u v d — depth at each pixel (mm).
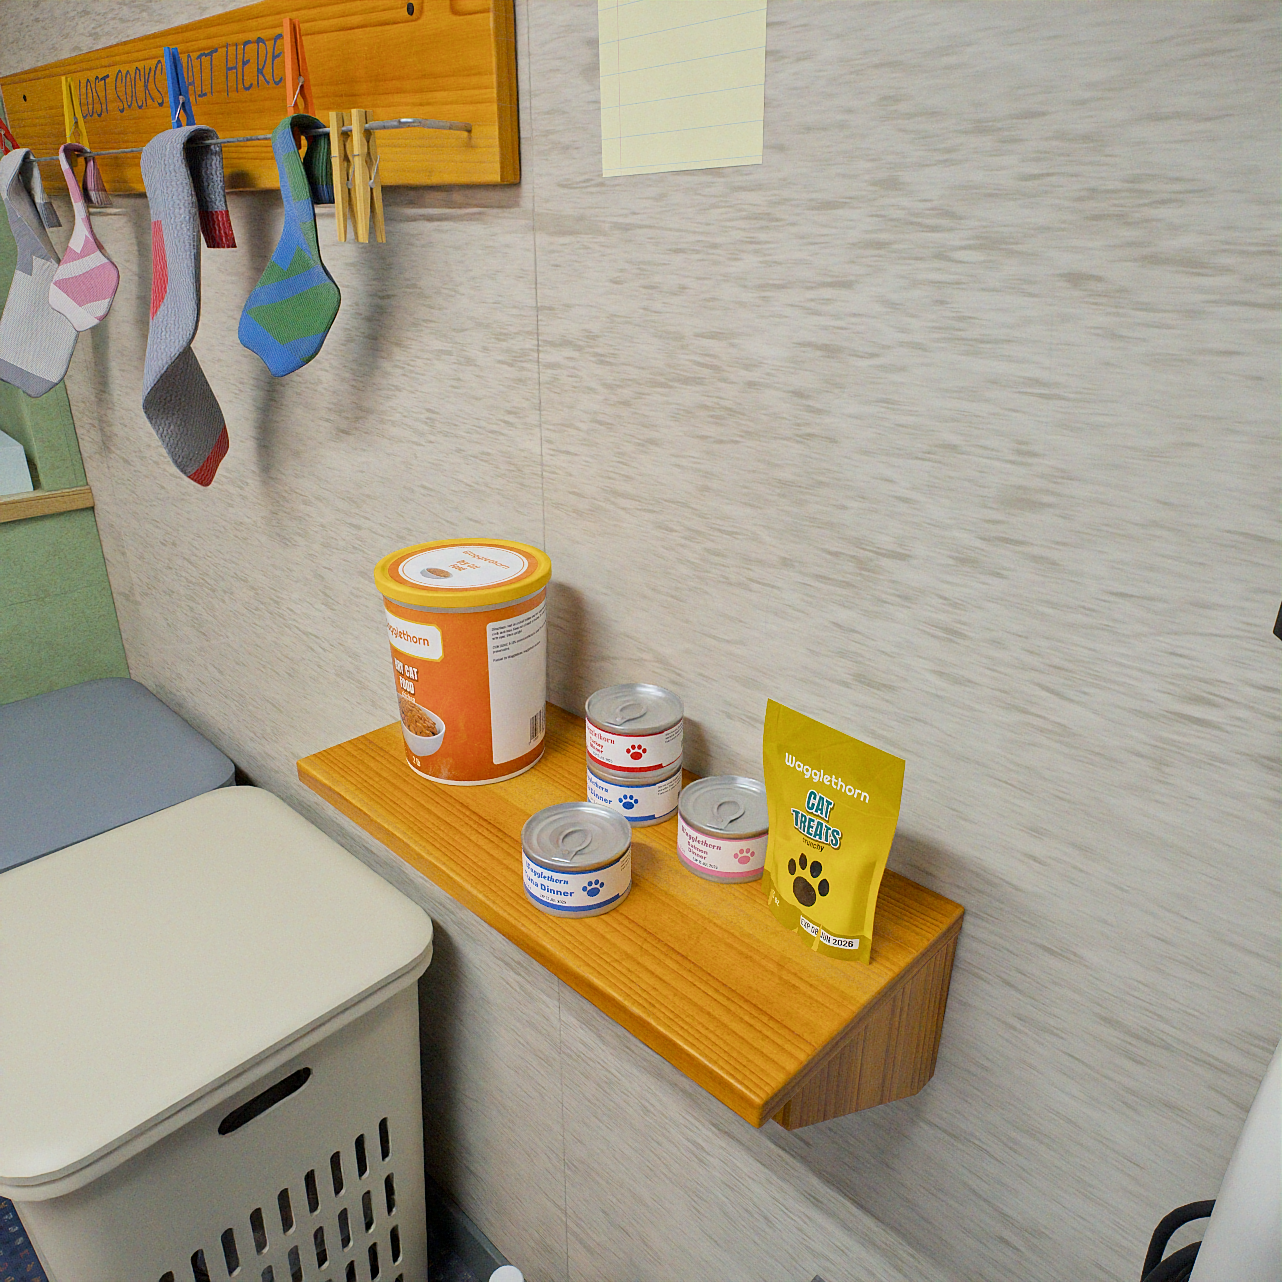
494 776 697
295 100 714
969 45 444
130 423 1332
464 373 776
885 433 529
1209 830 468
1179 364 421
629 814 646
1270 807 446
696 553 654
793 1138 758
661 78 565
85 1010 897
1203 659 448
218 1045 862
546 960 549
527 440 745
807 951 542
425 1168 1347
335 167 694
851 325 525
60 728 1387
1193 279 408
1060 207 436
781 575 608
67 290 1113
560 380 700
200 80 898
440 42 659
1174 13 387
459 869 608
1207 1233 290
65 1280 847
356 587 1007
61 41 1136
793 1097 477
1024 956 562
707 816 603
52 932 994
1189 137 395
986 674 528
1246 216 389
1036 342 460
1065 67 419
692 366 611
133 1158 823
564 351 688
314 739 1195
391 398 861
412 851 631
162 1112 810
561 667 797
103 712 1433
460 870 607
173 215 833
